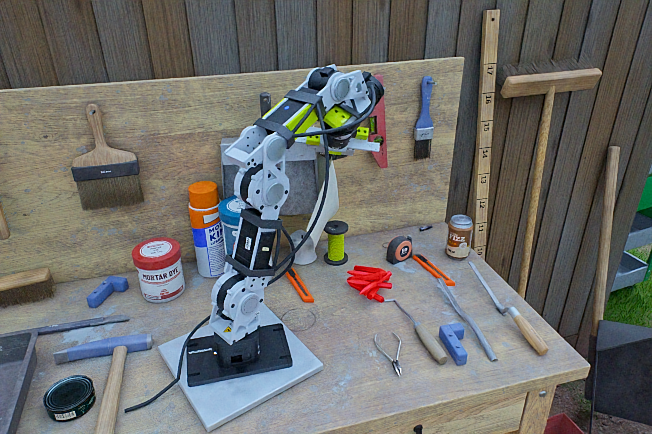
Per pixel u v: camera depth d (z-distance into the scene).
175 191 1.313
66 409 0.945
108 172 1.196
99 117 1.155
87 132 1.188
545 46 1.524
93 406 0.992
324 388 1.022
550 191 1.786
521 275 1.736
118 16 1.177
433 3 1.364
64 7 1.141
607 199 1.798
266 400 0.998
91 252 1.325
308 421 0.954
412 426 1.072
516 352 1.106
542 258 1.933
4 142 1.150
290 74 1.257
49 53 1.175
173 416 0.968
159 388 1.028
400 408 0.978
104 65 1.217
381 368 1.068
